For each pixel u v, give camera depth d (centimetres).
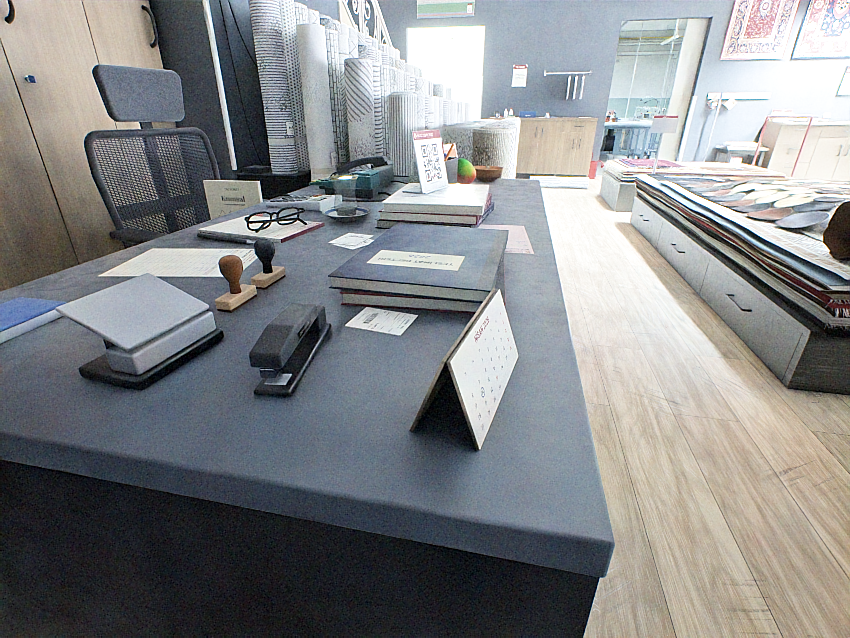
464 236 73.8
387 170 143.0
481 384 34.5
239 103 230.7
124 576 40.4
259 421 35.3
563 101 695.3
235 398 38.2
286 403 37.5
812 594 97.8
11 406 37.1
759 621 92.6
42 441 33.4
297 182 228.6
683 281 278.7
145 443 33.0
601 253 333.8
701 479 128.4
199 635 42.2
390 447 32.6
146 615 42.8
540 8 651.4
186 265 70.9
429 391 31.7
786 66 618.7
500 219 102.0
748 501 121.1
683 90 669.2
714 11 610.5
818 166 616.6
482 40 942.1
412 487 29.1
